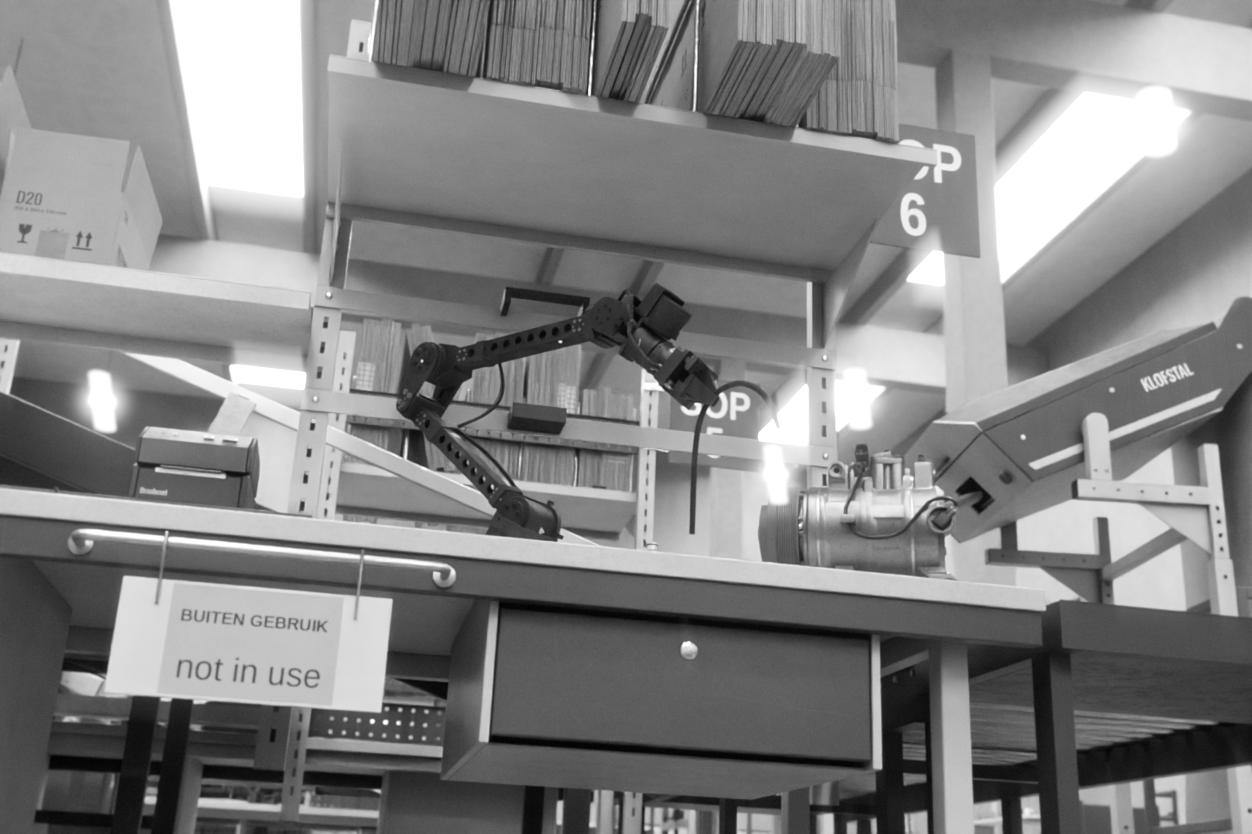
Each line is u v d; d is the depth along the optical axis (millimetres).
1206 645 1844
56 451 2851
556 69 2230
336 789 8100
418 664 2328
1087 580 4655
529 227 2675
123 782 2675
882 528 1895
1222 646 1849
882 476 1946
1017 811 3395
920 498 1905
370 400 2510
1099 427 3965
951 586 1795
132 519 1606
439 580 1661
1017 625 1803
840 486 1959
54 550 1583
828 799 2455
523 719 1660
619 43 2104
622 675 1702
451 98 2260
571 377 4434
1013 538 4668
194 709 3756
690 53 2425
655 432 2606
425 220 2641
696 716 1705
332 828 7516
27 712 1868
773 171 2433
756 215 2588
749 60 2127
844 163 2397
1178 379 4094
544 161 2436
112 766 4449
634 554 1719
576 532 4761
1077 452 3993
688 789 2119
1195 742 2693
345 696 1554
